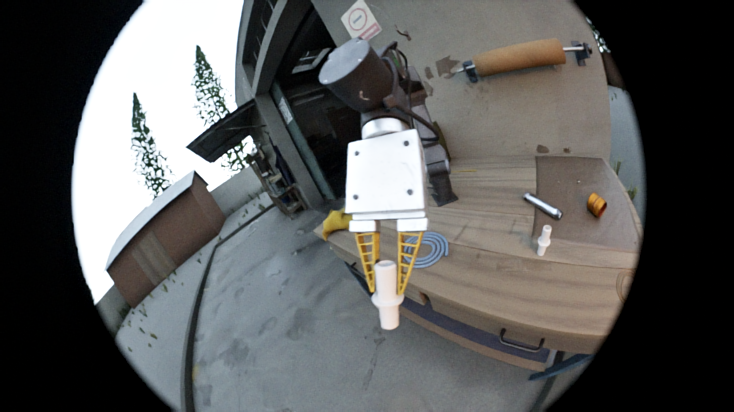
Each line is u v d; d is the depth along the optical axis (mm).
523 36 284
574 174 288
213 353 893
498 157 643
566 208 246
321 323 1121
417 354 678
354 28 769
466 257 342
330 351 870
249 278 2093
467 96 636
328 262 1823
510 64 346
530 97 418
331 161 6569
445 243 405
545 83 331
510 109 517
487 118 624
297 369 765
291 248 2446
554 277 167
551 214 262
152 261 3745
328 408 470
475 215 441
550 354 188
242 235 4235
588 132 254
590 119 223
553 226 245
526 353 267
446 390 412
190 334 1068
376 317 1027
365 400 496
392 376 602
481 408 225
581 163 287
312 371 740
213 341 1056
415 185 139
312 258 2008
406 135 152
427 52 630
